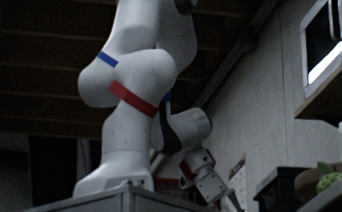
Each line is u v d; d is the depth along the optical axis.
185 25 2.608
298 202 2.886
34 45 5.104
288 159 3.986
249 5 4.608
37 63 5.068
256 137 4.435
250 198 4.438
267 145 4.269
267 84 4.348
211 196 2.688
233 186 4.718
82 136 6.122
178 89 5.679
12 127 6.015
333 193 1.855
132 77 2.221
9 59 5.033
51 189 16.123
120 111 2.205
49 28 4.726
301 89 3.912
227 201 4.802
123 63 2.250
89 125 6.165
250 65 4.628
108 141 2.191
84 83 2.293
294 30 4.060
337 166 2.167
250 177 4.468
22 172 19.775
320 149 3.647
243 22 4.570
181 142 2.632
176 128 2.626
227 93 4.978
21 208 19.469
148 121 2.228
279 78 4.192
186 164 2.702
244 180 4.550
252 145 4.483
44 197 16.032
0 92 5.402
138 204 1.917
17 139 19.062
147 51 2.250
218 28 4.984
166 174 6.226
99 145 10.333
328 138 3.579
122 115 2.201
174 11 2.509
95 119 5.893
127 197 1.903
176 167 5.965
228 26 4.921
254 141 4.459
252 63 4.600
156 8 2.390
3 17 4.681
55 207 2.027
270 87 4.302
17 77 5.433
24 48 5.081
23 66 5.076
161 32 2.607
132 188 1.917
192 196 5.133
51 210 2.034
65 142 16.532
